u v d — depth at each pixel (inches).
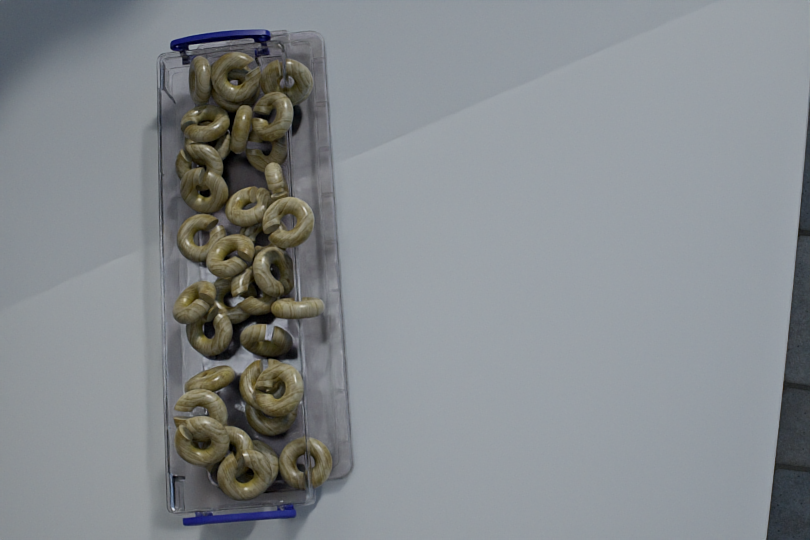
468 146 32.58
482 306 31.24
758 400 29.98
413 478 30.07
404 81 33.29
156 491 30.45
